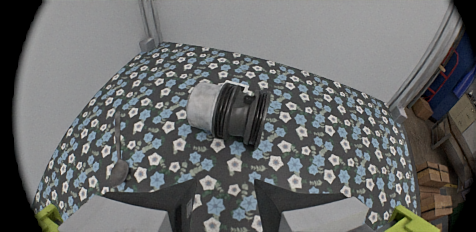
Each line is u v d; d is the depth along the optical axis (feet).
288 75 1.319
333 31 1.025
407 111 5.238
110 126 0.837
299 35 1.153
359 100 1.244
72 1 0.436
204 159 0.804
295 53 1.292
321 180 0.781
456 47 2.589
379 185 0.757
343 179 0.787
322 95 1.211
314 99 1.170
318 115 1.072
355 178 0.791
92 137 0.761
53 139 0.594
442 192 2.423
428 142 4.180
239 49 1.425
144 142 0.813
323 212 0.165
